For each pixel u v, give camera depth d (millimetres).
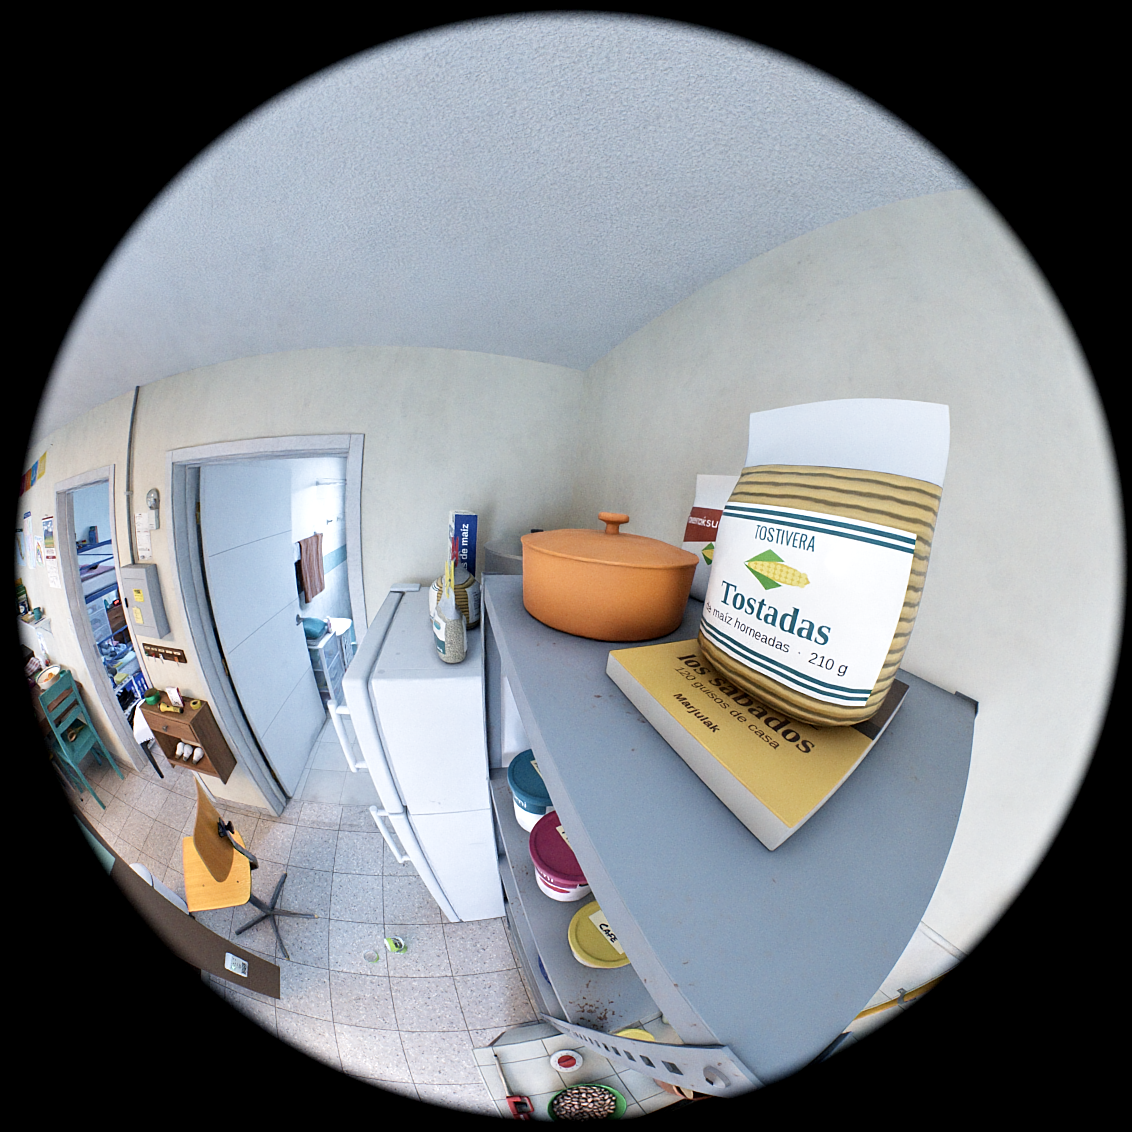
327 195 167
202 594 805
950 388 140
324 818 1148
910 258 107
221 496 884
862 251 165
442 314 676
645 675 192
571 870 272
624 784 126
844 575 112
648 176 219
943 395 152
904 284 137
